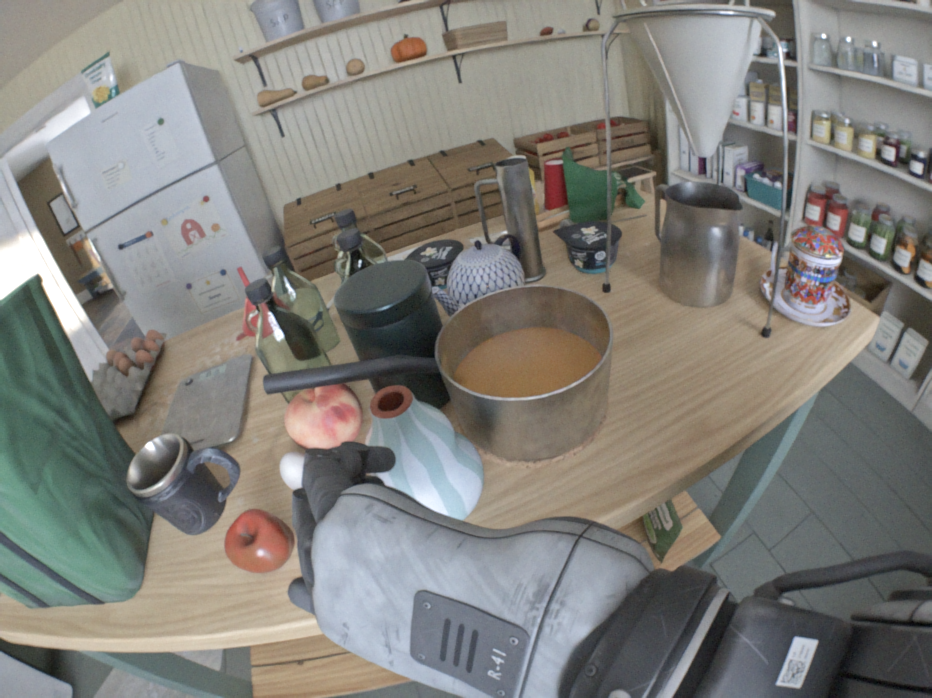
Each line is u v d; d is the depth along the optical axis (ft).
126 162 4.423
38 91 5.003
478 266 1.831
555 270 2.314
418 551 0.390
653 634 0.237
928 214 2.697
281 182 7.808
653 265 2.111
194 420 1.877
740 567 2.785
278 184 7.811
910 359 2.930
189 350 2.661
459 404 1.306
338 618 0.424
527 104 8.231
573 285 2.146
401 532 0.411
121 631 0.970
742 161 5.463
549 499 1.206
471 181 7.124
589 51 7.830
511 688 0.297
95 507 1.033
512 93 8.030
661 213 2.605
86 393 1.192
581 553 0.331
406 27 6.822
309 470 0.591
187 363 2.512
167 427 1.878
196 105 4.486
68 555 0.862
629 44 7.583
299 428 1.452
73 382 1.120
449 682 0.347
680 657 0.214
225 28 5.896
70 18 4.158
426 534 0.404
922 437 2.598
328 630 0.434
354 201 7.318
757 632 0.189
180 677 1.720
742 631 0.196
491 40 6.628
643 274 2.066
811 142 3.636
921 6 1.209
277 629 1.006
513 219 2.087
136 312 5.523
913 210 2.938
